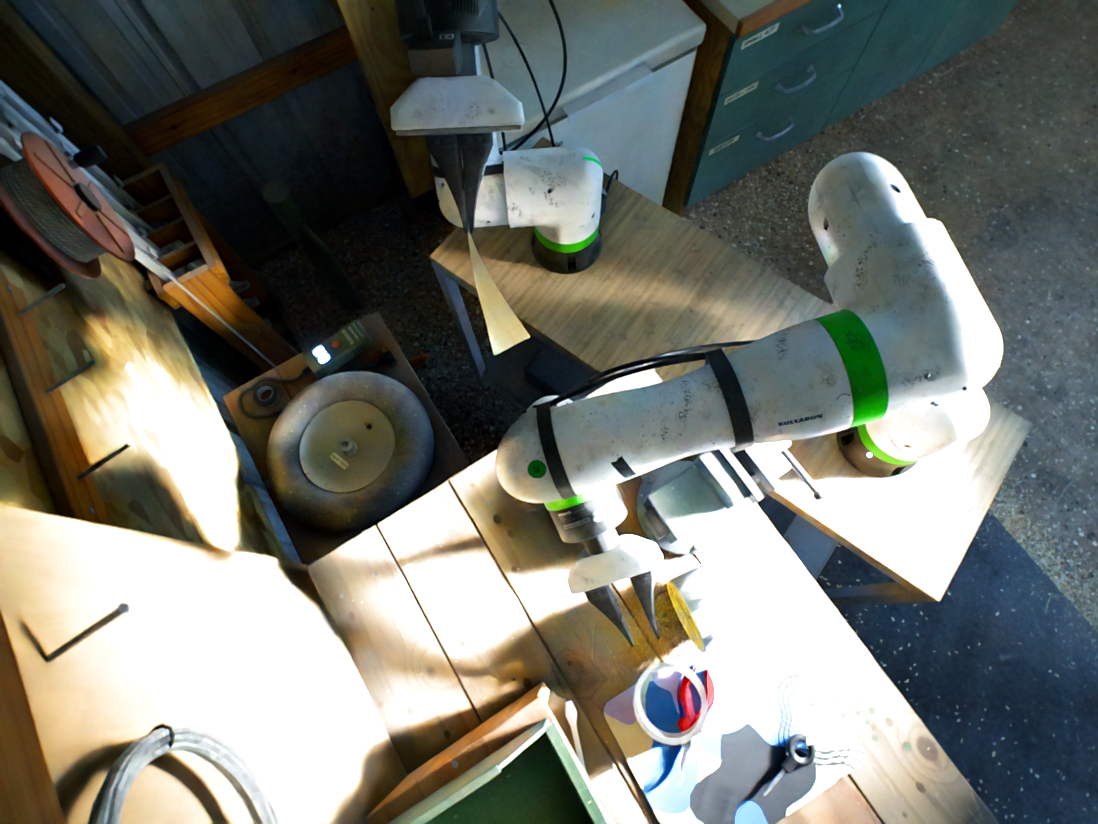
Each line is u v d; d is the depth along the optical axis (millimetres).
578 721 892
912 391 584
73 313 1028
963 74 2450
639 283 1261
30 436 745
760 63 1642
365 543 987
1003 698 1691
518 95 1375
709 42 1576
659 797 855
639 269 1272
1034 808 1602
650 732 839
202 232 1508
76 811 368
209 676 568
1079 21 2531
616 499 804
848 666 908
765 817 844
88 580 491
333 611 953
